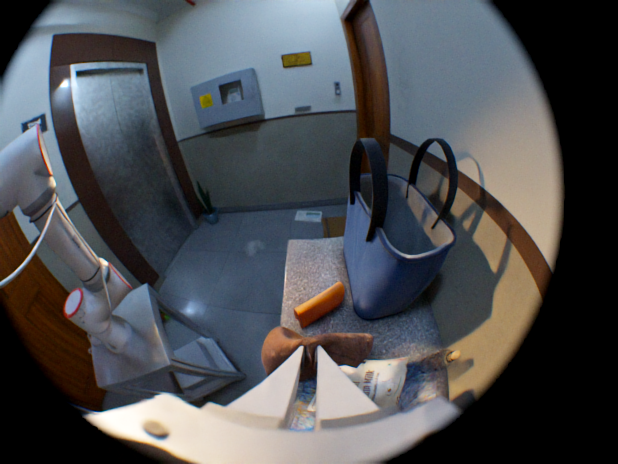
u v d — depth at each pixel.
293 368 0.065
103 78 0.712
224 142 1.763
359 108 1.318
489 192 0.101
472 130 0.120
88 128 0.702
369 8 0.544
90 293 0.222
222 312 1.029
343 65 1.202
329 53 1.163
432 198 0.259
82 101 0.584
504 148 0.061
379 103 1.036
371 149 0.183
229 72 1.371
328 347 0.105
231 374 0.475
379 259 0.189
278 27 1.082
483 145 0.103
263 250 1.557
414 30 0.145
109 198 0.891
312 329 0.265
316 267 0.407
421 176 0.296
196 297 1.157
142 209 1.290
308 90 1.389
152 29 0.984
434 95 0.188
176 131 1.730
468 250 0.139
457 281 0.149
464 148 0.148
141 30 0.847
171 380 0.492
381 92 0.951
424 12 0.086
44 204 0.111
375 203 0.183
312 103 1.448
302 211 1.970
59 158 0.458
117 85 0.886
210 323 0.946
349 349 0.102
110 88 0.821
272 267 1.362
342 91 1.338
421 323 0.185
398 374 0.106
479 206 0.123
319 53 1.180
